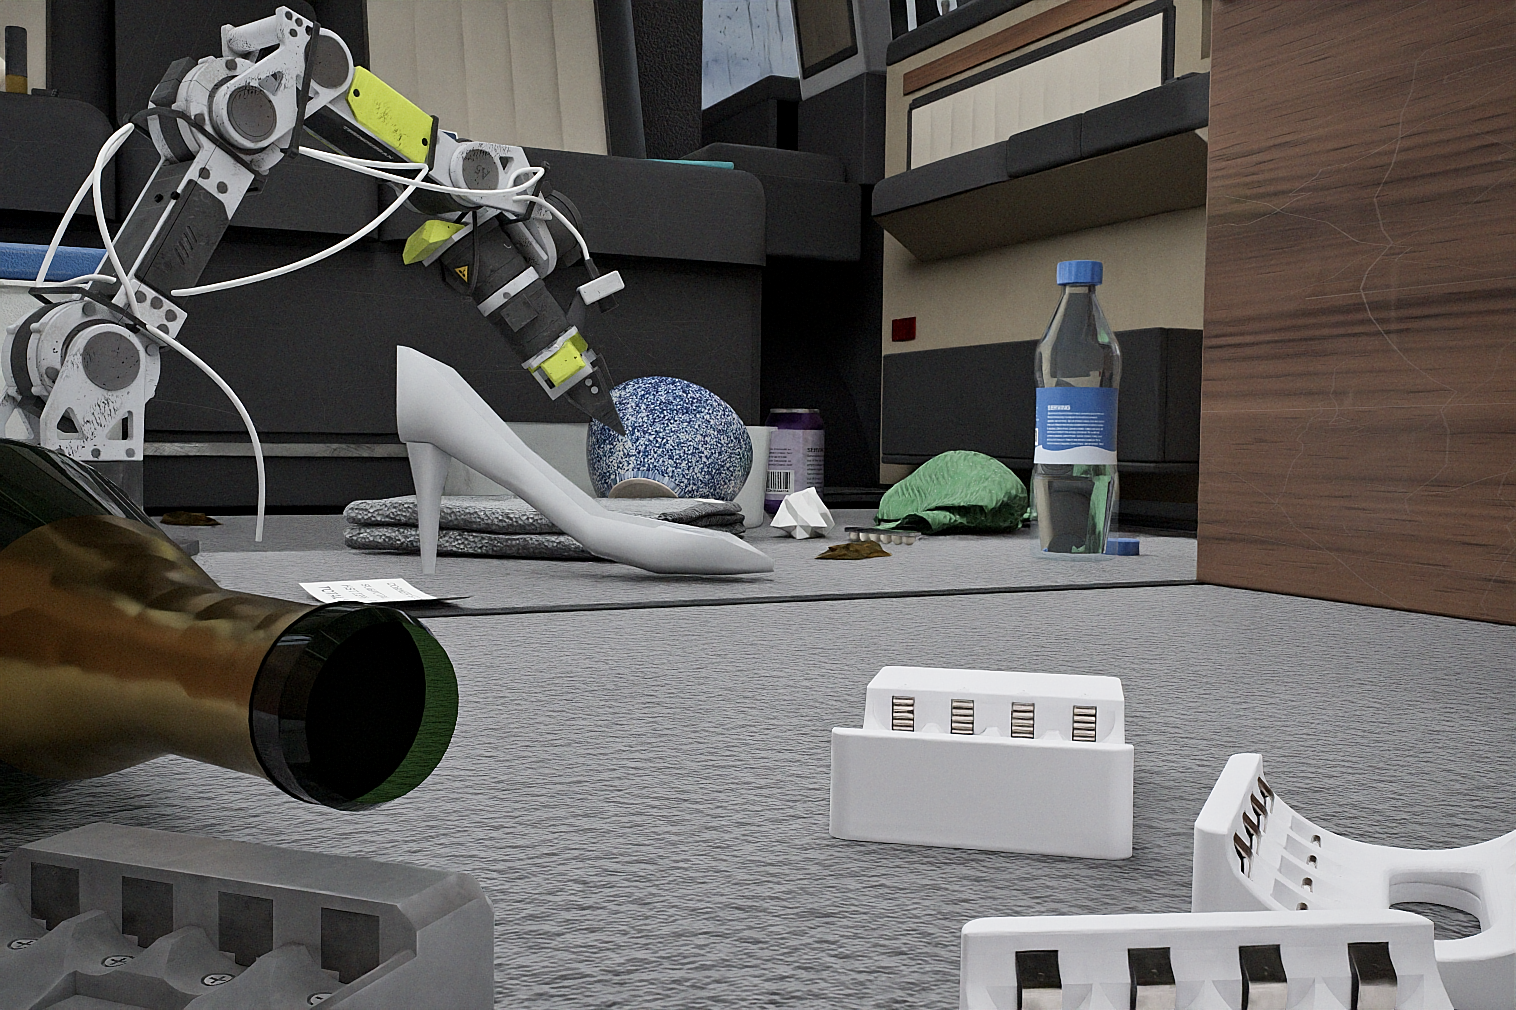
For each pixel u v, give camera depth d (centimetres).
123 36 175.7
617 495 116.7
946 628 64.7
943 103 181.7
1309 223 79.2
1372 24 75.2
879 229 205.9
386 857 28.4
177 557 27.7
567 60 208.9
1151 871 28.1
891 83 194.5
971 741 29.4
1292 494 80.4
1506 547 68.3
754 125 221.0
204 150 92.9
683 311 167.1
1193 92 129.3
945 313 182.6
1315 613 72.5
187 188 91.7
